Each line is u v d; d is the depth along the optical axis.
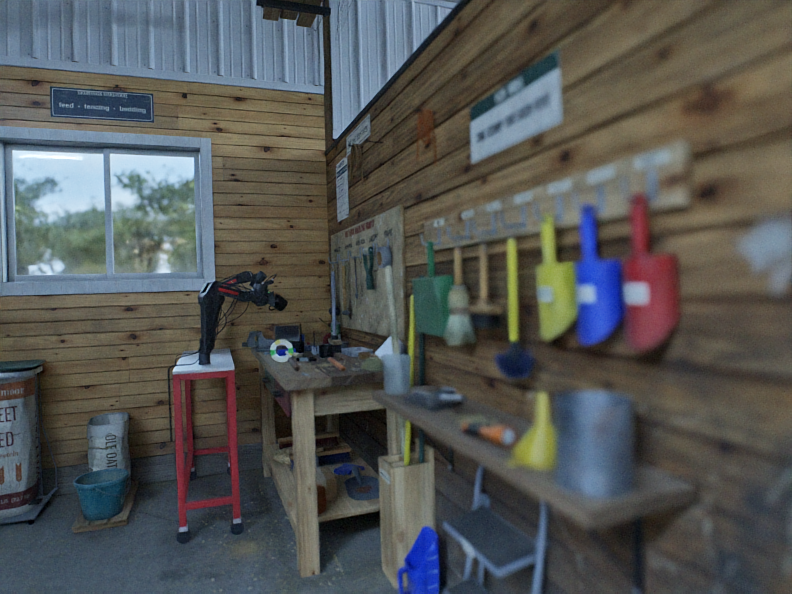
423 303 2.113
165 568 2.442
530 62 1.563
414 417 1.748
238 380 3.768
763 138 0.917
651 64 1.137
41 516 3.053
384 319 2.796
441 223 2.101
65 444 3.381
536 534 1.598
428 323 2.093
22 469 2.976
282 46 3.864
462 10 1.921
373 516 2.960
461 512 2.067
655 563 1.171
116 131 3.487
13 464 2.946
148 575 2.381
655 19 1.121
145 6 3.543
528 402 1.617
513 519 1.716
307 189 3.943
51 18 3.345
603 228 1.294
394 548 2.228
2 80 3.254
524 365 1.537
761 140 0.923
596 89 1.298
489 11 1.748
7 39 3.257
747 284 0.953
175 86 3.616
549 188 1.453
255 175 3.809
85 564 2.488
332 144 3.762
